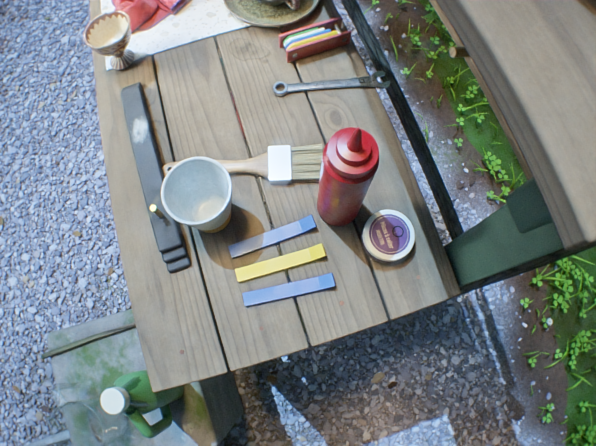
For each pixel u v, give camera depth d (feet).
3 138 4.882
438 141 4.835
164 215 1.678
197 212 1.737
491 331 4.258
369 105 1.902
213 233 1.741
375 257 1.660
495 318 4.294
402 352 4.182
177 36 2.007
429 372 4.135
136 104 1.820
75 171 4.728
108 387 2.670
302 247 1.726
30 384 4.090
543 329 4.233
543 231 1.061
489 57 0.543
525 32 0.535
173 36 2.008
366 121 1.879
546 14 0.548
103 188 4.715
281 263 1.686
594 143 0.487
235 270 1.678
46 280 4.372
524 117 0.514
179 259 1.687
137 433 2.589
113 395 1.831
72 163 4.780
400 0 5.438
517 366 4.133
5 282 4.414
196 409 2.641
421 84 5.044
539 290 4.351
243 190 1.791
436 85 5.043
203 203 1.749
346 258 1.714
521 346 4.192
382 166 1.820
